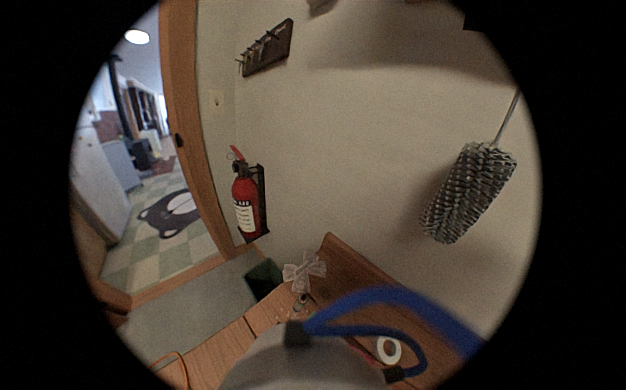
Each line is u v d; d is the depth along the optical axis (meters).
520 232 0.058
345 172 0.224
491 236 0.084
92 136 0.513
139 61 1.189
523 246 0.055
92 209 0.469
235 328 0.148
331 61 0.169
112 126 1.297
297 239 0.435
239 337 0.138
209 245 1.035
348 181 0.225
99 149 0.608
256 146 0.457
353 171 0.211
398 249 0.185
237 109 0.508
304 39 0.183
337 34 0.142
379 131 0.161
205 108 0.436
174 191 1.588
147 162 1.868
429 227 0.103
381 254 0.212
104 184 0.647
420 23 0.073
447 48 0.069
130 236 0.808
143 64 1.337
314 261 0.277
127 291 0.467
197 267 0.829
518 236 0.060
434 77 0.092
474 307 0.096
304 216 0.360
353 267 0.248
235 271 0.896
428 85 0.099
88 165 0.472
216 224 0.724
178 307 0.551
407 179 0.152
